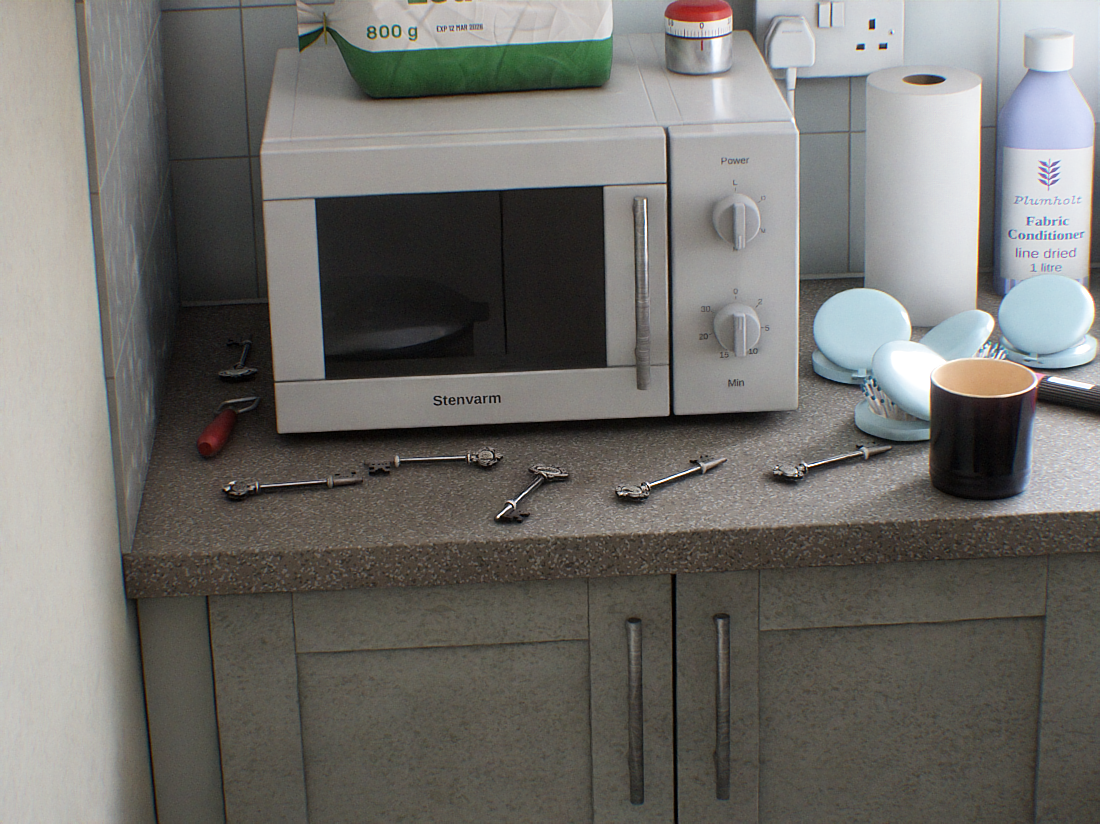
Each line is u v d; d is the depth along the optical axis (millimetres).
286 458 2431
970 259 2700
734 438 2447
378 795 2390
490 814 2403
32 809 1701
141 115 2485
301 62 2628
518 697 2364
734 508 2305
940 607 2348
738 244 2372
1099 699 2389
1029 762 2416
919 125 2630
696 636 2344
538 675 2358
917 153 2640
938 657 2374
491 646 2346
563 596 2325
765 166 2383
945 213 2662
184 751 2381
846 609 2344
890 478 2355
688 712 2370
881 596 2341
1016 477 2303
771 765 2402
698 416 2498
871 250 2710
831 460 2377
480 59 2472
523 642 2346
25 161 1799
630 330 2429
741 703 2369
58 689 1845
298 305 2404
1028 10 2758
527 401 2447
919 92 2627
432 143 2362
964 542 2284
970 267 2703
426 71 2472
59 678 1852
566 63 2483
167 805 2399
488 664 2352
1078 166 2714
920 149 2638
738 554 2276
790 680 2373
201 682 2358
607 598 2327
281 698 2343
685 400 2455
